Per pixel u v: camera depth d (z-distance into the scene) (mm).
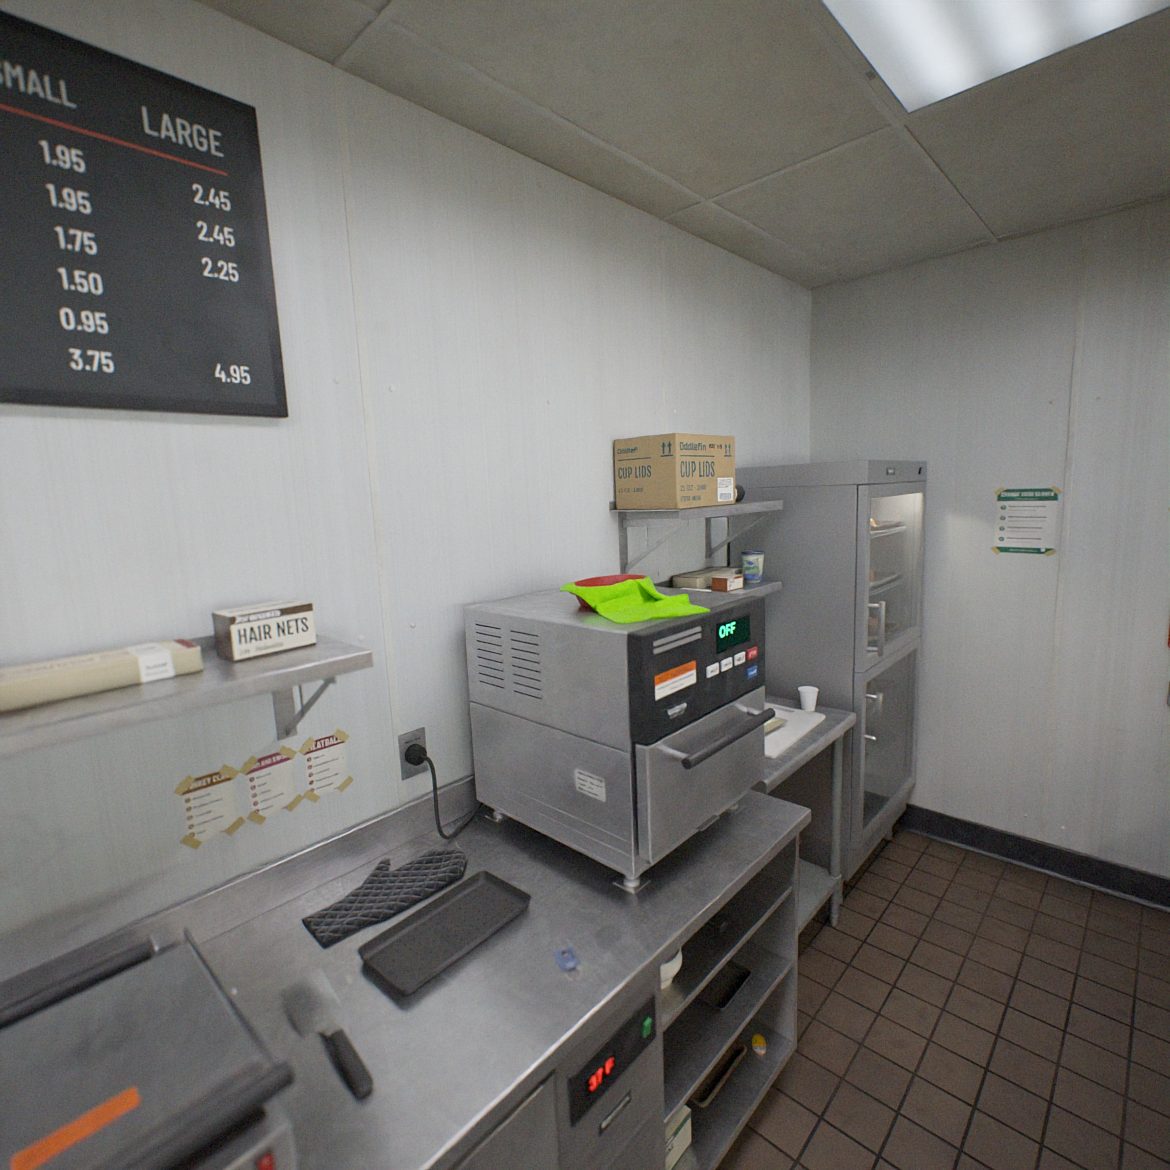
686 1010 1651
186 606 1254
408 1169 838
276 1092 720
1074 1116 1744
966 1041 1991
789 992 1823
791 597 2576
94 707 942
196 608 1267
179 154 1166
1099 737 2618
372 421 1511
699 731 1435
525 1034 1040
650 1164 1268
